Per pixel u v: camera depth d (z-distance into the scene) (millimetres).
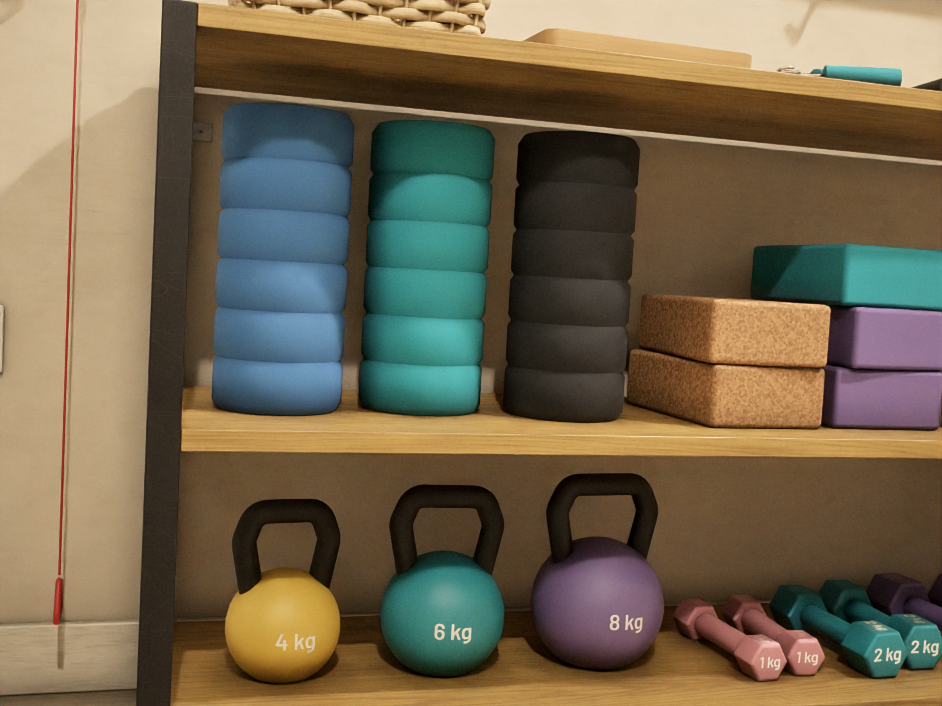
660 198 1601
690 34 1593
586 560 1337
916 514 1768
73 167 1312
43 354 1386
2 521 1389
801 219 1668
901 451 1282
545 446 1159
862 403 1351
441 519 1549
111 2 1375
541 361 1264
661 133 1593
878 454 1274
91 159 1383
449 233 1233
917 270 1356
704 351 1291
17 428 1385
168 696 1071
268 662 1219
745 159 1634
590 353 1259
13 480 1388
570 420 1266
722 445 1217
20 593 1402
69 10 1362
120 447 1421
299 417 1180
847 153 1680
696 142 1610
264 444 1078
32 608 1407
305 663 1231
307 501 1270
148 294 1415
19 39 1349
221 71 1269
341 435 1098
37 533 1401
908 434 1334
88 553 1421
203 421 1111
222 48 1131
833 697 1304
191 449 1059
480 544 1326
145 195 1404
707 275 1632
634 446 1187
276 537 1486
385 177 1243
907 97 1246
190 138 1034
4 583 1395
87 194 1385
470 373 1269
